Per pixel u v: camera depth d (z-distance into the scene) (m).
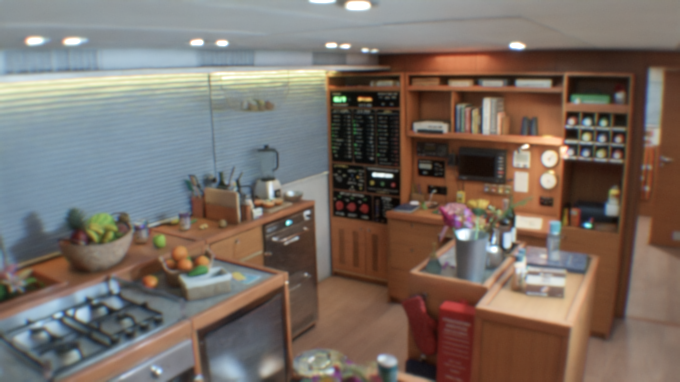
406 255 4.196
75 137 2.688
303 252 3.738
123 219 2.678
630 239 3.764
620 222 3.377
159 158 3.185
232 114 3.680
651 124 6.389
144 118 3.059
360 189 4.664
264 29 1.881
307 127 4.459
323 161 4.698
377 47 3.383
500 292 2.339
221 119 3.592
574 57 3.740
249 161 3.883
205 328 2.167
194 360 2.134
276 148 4.128
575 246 3.576
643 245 5.538
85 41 1.905
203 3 1.156
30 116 2.454
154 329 2.038
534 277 2.267
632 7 1.234
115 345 1.903
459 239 2.406
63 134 2.624
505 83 3.875
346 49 3.571
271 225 3.408
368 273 4.778
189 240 2.935
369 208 4.652
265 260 3.392
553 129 3.924
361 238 4.744
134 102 2.990
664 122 5.226
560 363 2.012
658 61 3.426
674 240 5.380
